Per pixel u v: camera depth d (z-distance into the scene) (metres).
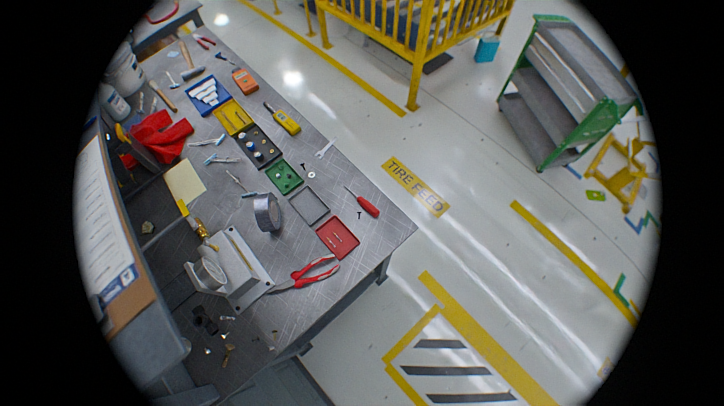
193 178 0.786
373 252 0.682
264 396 0.786
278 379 0.960
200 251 0.618
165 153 0.771
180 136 0.841
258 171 0.792
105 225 0.268
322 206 0.737
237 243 0.688
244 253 0.676
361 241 0.695
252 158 0.810
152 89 0.982
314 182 0.773
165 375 0.482
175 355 0.216
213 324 0.588
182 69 1.026
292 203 0.741
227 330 0.602
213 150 0.831
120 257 0.252
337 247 0.686
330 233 0.702
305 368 1.317
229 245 0.624
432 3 1.318
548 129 1.567
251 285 0.623
